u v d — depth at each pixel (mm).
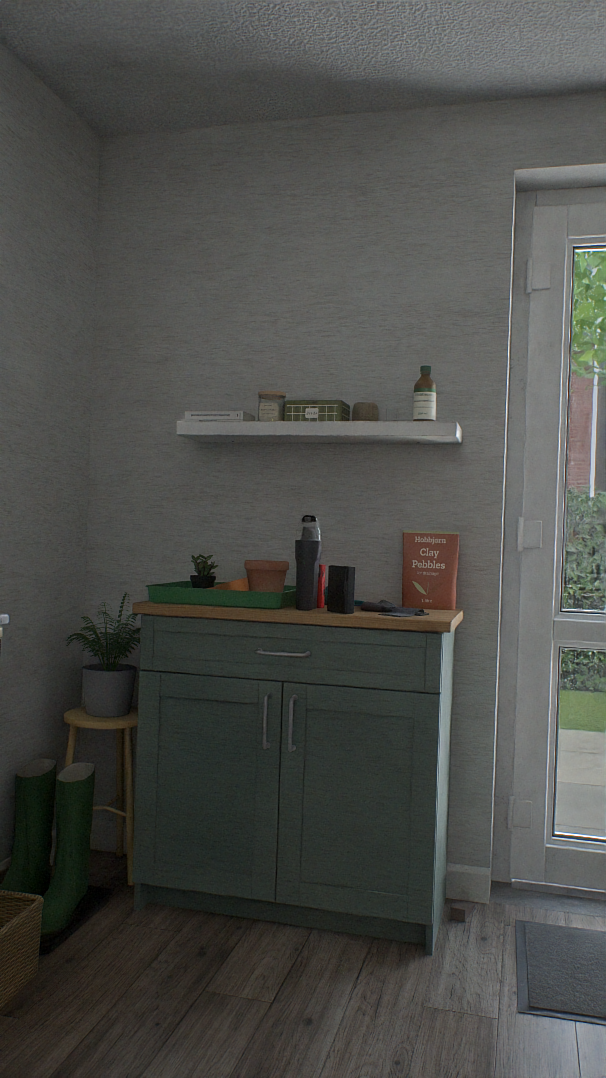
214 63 2358
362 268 2604
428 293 2554
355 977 2046
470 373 2522
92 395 2825
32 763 2428
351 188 2613
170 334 2758
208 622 2296
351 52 2281
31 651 2534
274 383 2671
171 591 2355
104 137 2819
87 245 2767
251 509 2687
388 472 2581
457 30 2166
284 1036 1796
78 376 2741
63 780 2374
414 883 2156
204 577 2540
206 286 2728
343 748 2209
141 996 1930
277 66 2362
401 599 2569
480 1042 1799
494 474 2503
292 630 2238
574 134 2453
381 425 2385
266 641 2262
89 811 2348
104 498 2813
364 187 2603
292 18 2140
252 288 2690
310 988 1989
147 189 2780
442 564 2465
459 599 2527
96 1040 1759
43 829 2357
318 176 2639
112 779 2800
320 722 2225
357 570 2603
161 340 2765
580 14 2083
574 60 2283
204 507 2726
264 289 2680
